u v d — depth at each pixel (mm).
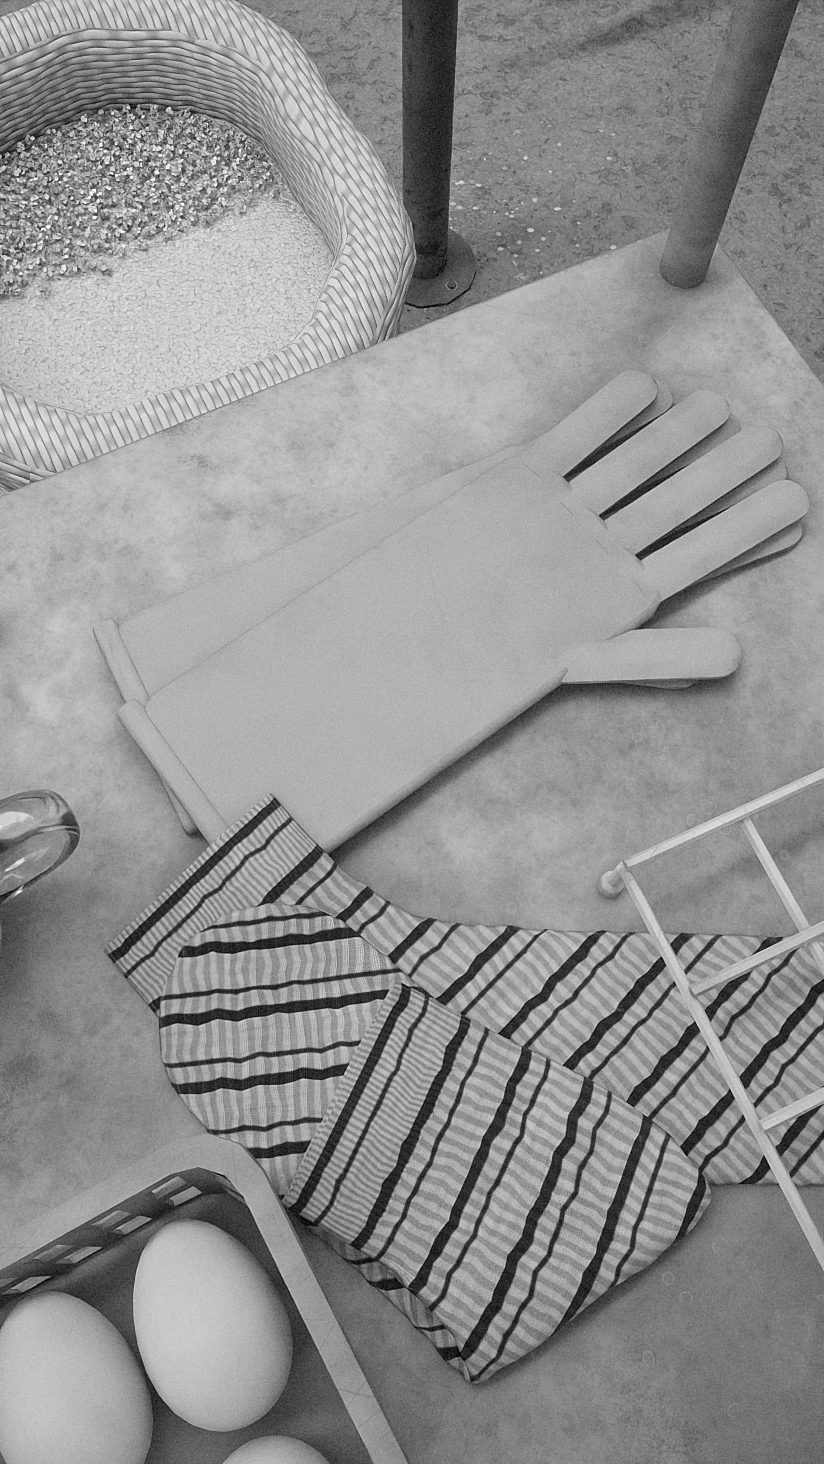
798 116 1355
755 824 438
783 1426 369
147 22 705
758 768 446
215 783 429
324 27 1398
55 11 701
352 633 450
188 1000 406
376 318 631
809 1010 411
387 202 653
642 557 471
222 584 464
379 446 494
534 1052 401
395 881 430
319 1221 373
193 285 708
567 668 446
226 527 480
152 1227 385
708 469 477
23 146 738
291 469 490
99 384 683
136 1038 410
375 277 633
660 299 522
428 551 463
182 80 733
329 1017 405
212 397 603
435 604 455
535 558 462
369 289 630
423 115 1055
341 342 618
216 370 687
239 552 476
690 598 470
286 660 446
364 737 436
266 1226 334
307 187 700
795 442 496
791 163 1329
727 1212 391
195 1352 332
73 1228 333
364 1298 382
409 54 1002
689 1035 408
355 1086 394
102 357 689
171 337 694
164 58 721
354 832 425
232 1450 362
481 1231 373
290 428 497
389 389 504
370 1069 395
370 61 1378
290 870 414
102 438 595
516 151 1331
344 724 437
